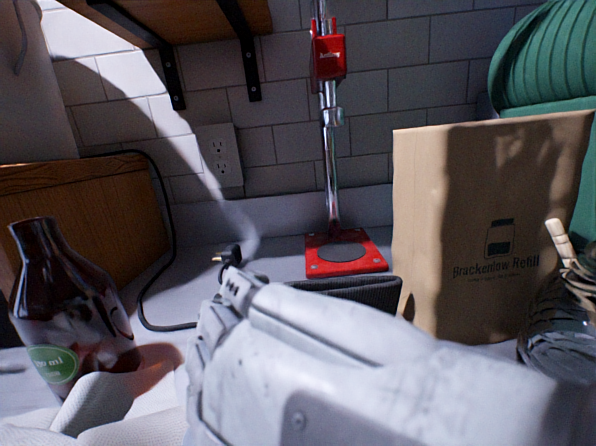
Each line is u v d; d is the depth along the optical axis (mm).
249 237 537
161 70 453
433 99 474
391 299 236
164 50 438
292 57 450
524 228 197
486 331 223
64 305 183
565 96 288
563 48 269
